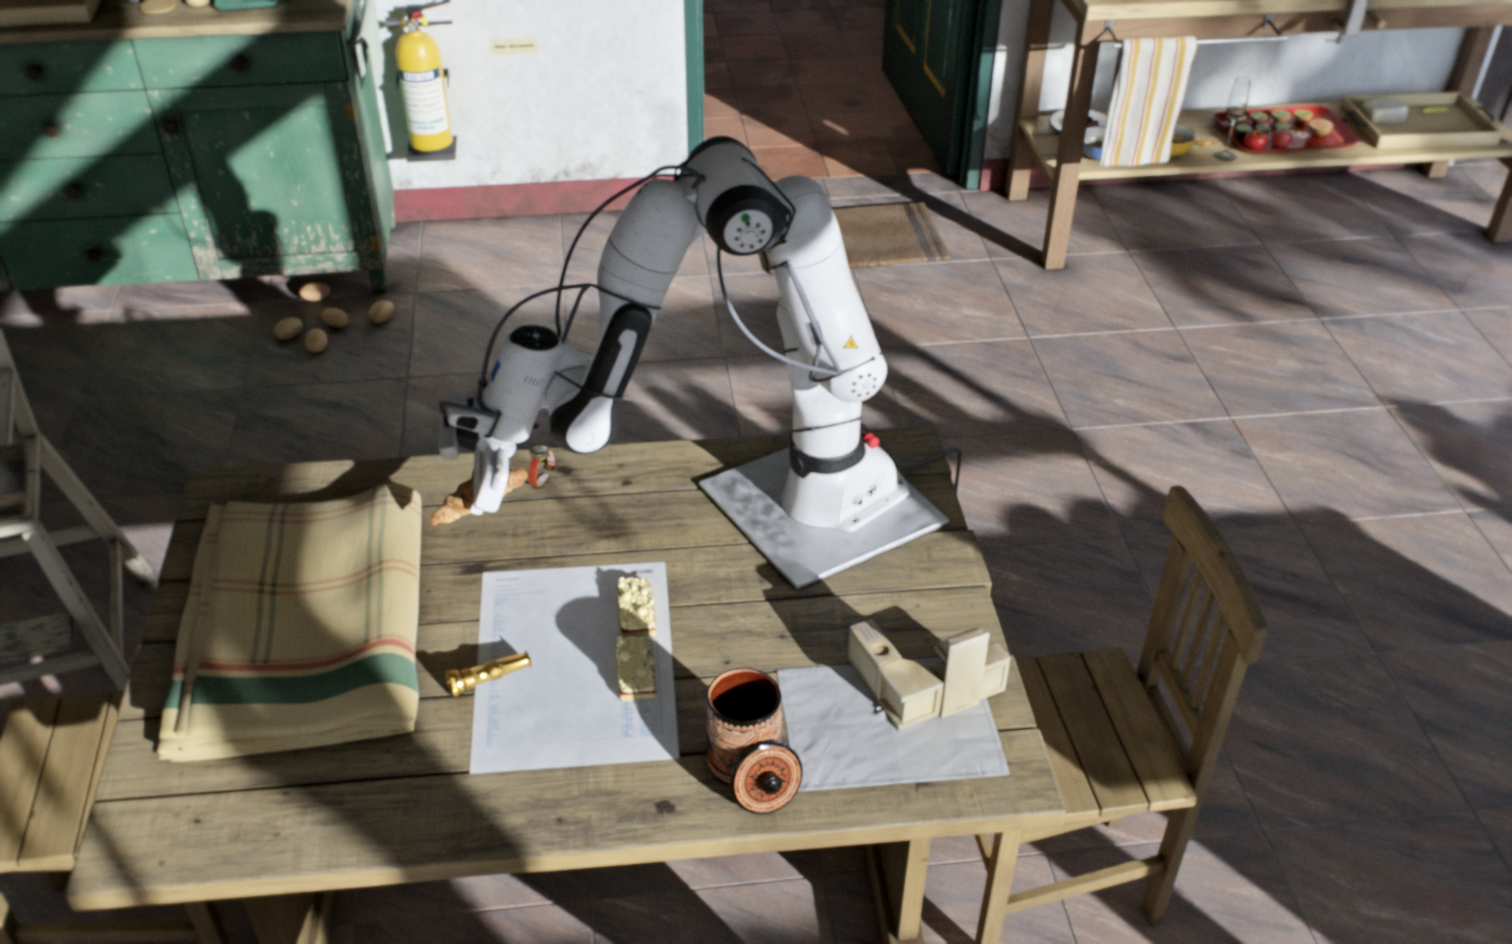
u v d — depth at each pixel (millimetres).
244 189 4139
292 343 4235
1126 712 2589
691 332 4299
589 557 2415
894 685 2105
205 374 4113
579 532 2462
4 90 3863
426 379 4105
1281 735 3137
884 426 3959
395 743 2108
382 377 4110
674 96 4613
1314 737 3134
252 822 1999
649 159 4745
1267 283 4540
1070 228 4788
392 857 1957
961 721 2149
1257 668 3287
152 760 2080
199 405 4001
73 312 4348
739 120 5369
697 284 4502
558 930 2752
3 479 2616
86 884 1920
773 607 2330
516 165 4699
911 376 4140
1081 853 2898
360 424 3943
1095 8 3965
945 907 2800
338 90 3978
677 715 2154
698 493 2544
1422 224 4832
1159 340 4292
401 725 2111
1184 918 2786
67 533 3260
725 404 4029
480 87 4513
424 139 4443
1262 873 2866
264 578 2301
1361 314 4410
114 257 4219
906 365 4181
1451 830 2950
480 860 1958
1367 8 3988
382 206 4409
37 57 3817
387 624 2197
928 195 4949
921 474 2593
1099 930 2764
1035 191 4978
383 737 2116
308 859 1954
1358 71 4862
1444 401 4073
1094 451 3885
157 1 3904
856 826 2005
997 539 3612
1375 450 3901
